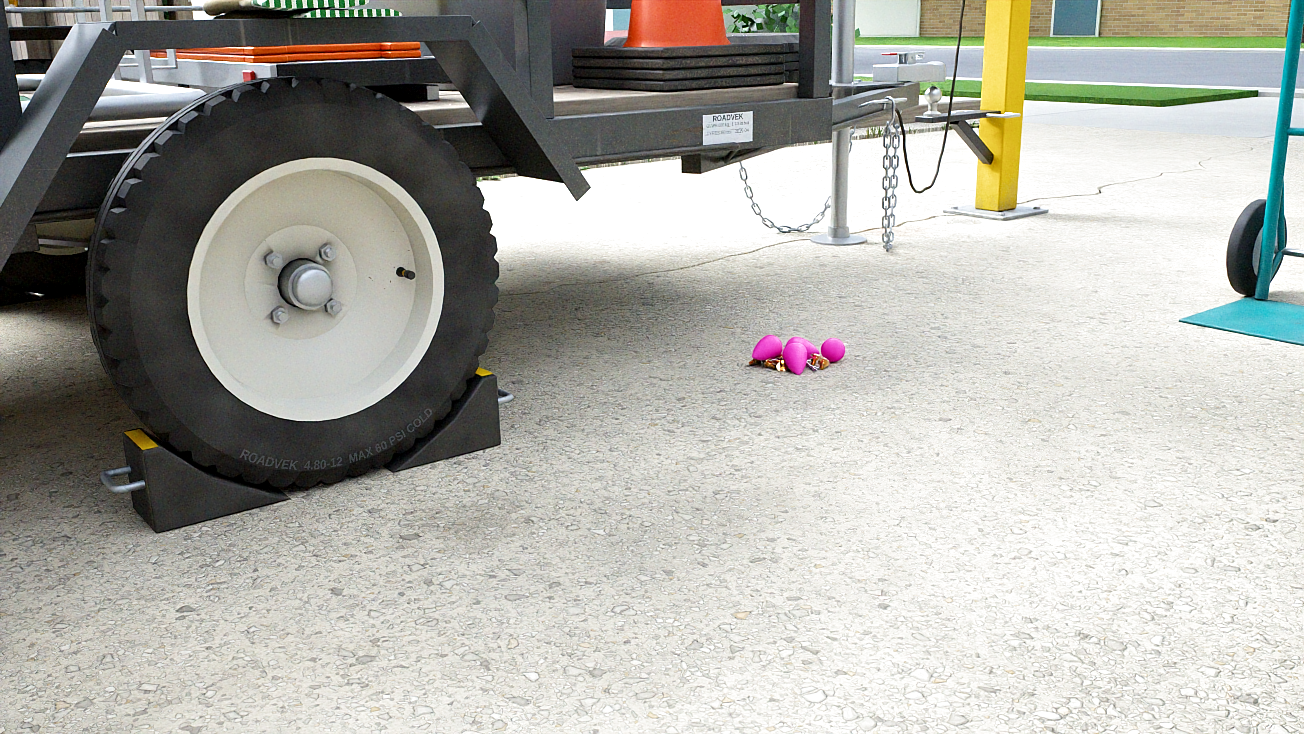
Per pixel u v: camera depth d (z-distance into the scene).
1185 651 1.110
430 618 1.199
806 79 2.102
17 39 2.619
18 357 2.186
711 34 2.076
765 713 1.025
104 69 1.232
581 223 3.502
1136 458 1.589
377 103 1.466
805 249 3.049
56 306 2.582
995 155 3.454
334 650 1.142
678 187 4.205
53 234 2.667
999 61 3.383
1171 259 2.841
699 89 2.025
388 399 1.559
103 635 1.178
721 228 3.374
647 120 1.881
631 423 1.765
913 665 1.096
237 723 1.025
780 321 2.336
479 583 1.272
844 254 2.976
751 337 2.224
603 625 1.179
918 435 1.691
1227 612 1.180
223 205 1.374
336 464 1.526
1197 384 1.896
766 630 1.163
